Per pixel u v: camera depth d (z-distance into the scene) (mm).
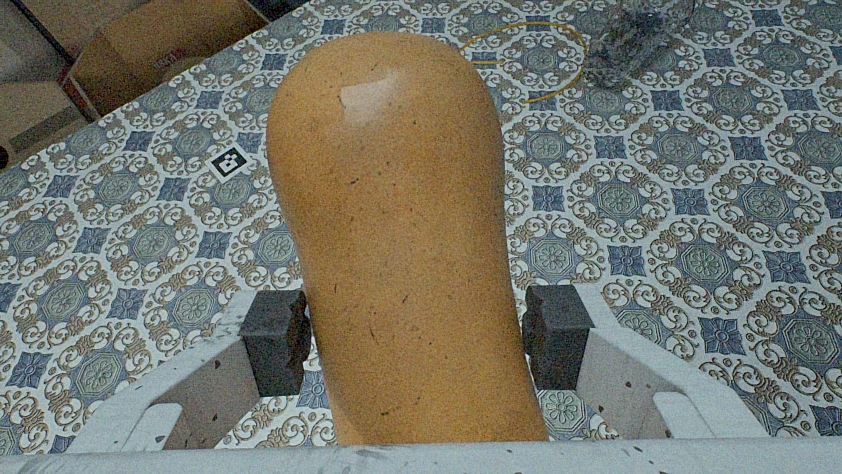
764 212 497
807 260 468
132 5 1291
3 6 1198
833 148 529
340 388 96
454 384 88
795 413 403
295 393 98
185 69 1038
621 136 561
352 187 90
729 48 615
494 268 97
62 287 523
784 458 56
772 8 645
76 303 511
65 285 523
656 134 558
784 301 450
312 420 432
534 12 682
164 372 79
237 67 677
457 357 89
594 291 99
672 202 512
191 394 81
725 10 651
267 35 706
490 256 97
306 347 106
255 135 610
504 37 662
